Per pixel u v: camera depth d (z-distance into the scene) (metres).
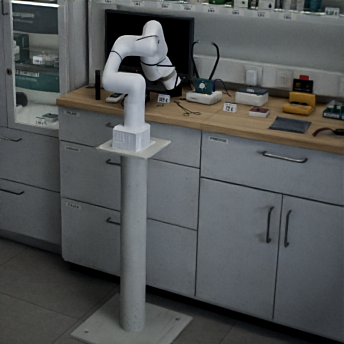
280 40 3.287
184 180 3.145
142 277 3.119
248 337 3.164
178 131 3.096
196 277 3.248
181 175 3.146
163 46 3.102
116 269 3.469
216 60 3.204
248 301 3.143
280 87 3.301
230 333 3.193
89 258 3.537
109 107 3.227
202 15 3.448
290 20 3.239
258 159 2.941
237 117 3.078
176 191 3.181
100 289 3.543
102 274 3.625
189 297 3.392
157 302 3.431
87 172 3.403
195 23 3.477
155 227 3.289
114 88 2.891
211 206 3.111
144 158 2.834
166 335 3.163
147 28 3.012
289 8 3.071
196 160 3.088
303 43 3.237
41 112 3.944
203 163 3.075
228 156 3.006
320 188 2.839
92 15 3.488
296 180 2.881
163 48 3.109
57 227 3.745
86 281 3.614
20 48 3.948
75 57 3.454
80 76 3.573
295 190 2.894
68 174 3.464
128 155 2.870
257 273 3.083
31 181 3.752
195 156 3.086
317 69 3.228
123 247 3.081
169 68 3.215
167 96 3.280
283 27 3.264
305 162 2.842
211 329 3.223
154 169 3.209
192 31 3.317
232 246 3.110
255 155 2.943
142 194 2.997
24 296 3.489
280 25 3.269
